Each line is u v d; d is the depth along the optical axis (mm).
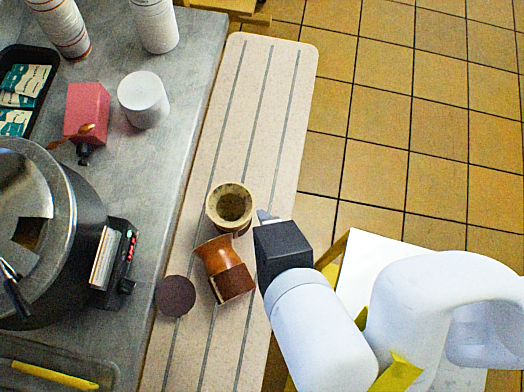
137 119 941
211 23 1090
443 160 1994
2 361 788
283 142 1056
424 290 338
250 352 898
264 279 491
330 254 1358
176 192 940
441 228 1885
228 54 1134
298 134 1067
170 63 1045
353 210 1892
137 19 941
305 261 464
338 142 1995
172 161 962
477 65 2189
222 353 895
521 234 1896
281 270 461
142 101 909
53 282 624
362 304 1060
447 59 2188
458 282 343
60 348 821
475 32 2264
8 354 808
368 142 2005
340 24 2220
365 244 1110
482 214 1917
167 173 952
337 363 333
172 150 971
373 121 2040
